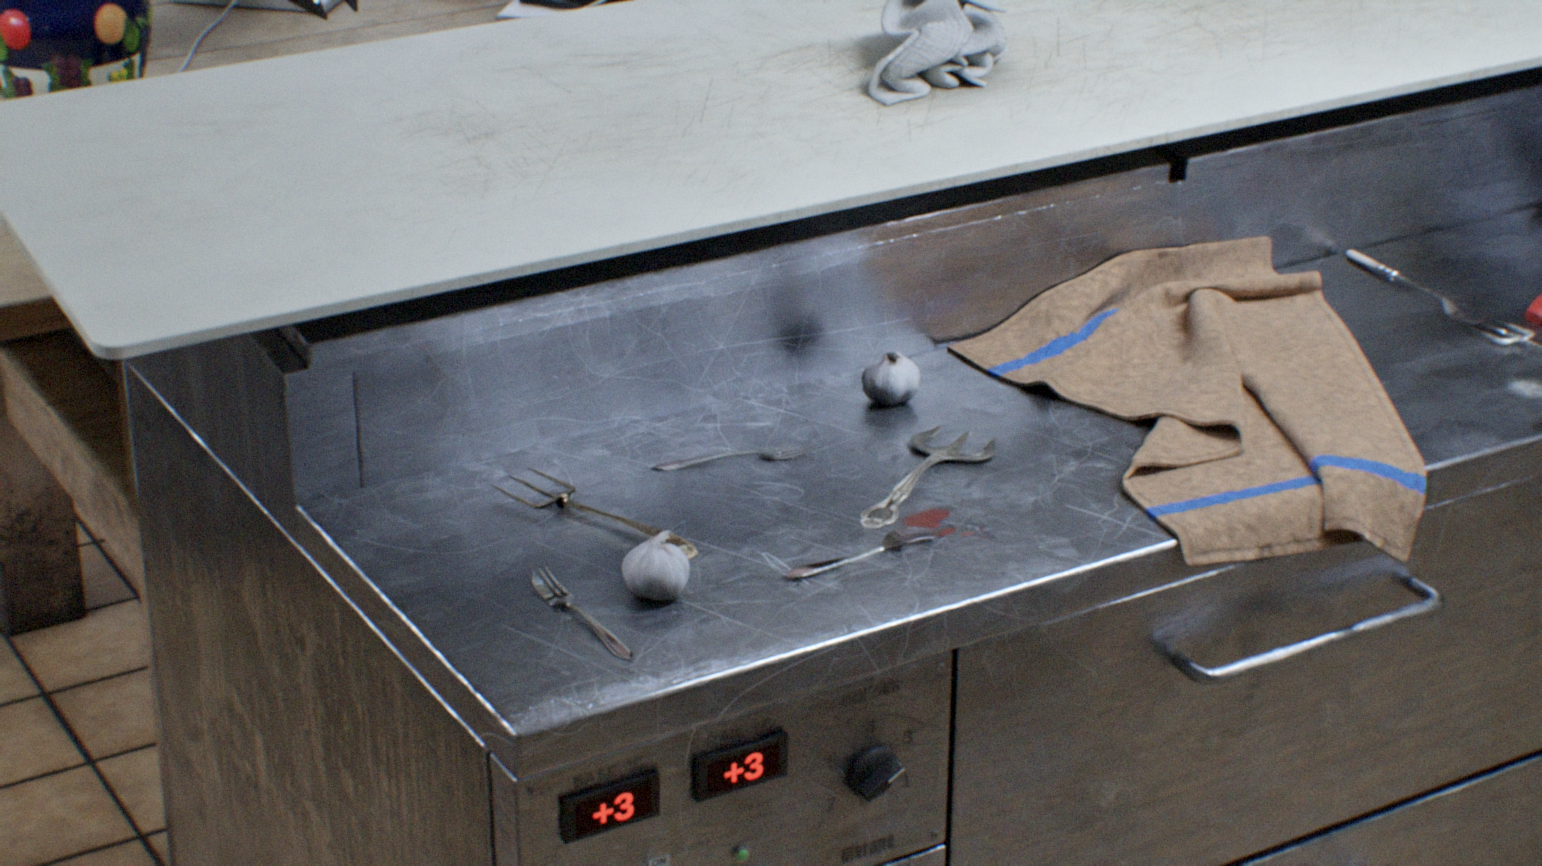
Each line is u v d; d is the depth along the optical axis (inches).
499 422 90.77
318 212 89.14
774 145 95.81
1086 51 104.83
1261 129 104.70
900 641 81.12
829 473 89.91
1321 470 88.75
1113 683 87.25
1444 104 107.93
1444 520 92.62
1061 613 84.16
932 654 82.03
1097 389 95.70
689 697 77.72
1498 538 94.48
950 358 98.52
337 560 85.19
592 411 92.54
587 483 89.17
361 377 87.40
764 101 98.89
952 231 97.55
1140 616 86.72
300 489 87.81
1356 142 106.23
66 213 87.88
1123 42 105.83
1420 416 94.12
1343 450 89.92
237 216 88.51
